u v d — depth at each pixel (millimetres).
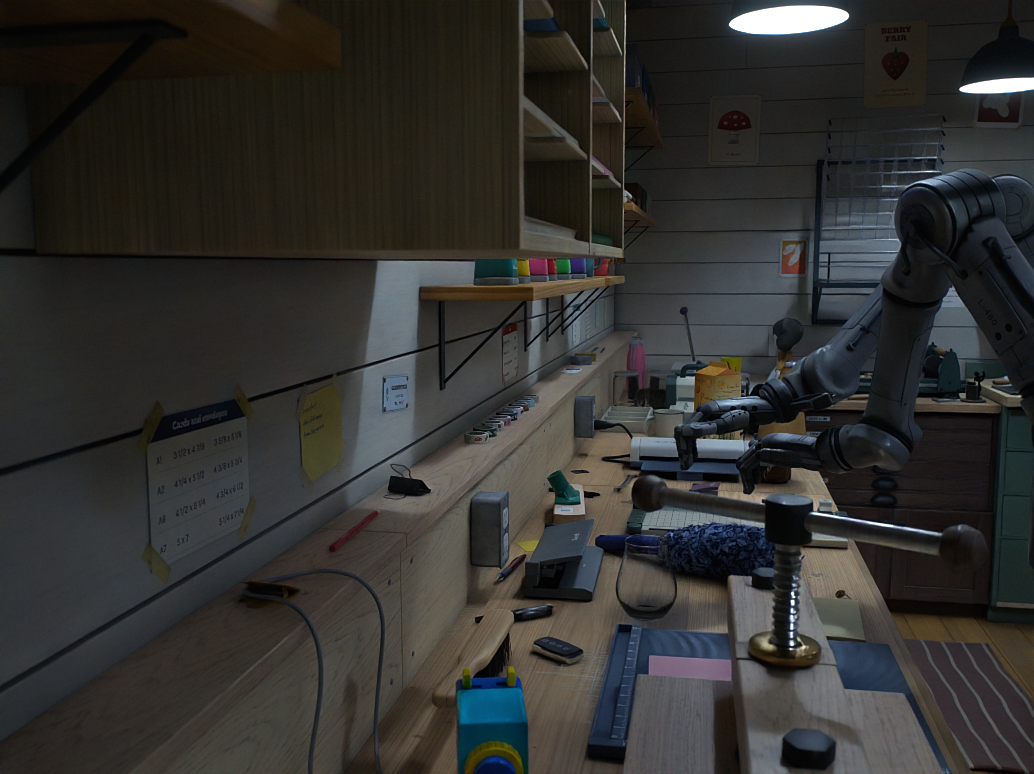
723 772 702
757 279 4313
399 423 1407
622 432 2853
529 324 2392
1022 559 3680
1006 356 1017
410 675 1149
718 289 4353
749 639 717
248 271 940
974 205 1030
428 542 1212
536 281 1818
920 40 4059
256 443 965
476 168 576
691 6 4229
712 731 764
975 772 2660
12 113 620
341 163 593
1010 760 2703
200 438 855
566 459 2367
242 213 610
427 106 578
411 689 1128
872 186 4119
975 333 4156
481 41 566
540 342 2551
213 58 501
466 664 1039
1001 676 3252
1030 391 992
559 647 1217
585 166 892
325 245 601
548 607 1377
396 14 575
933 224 1039
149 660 744
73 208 634
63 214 636
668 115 4305
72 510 688
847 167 4180
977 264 1022
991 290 1013
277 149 600
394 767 952
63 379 675
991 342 1033
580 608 1392
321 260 1115
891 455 1255
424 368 1524
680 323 4405
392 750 986
